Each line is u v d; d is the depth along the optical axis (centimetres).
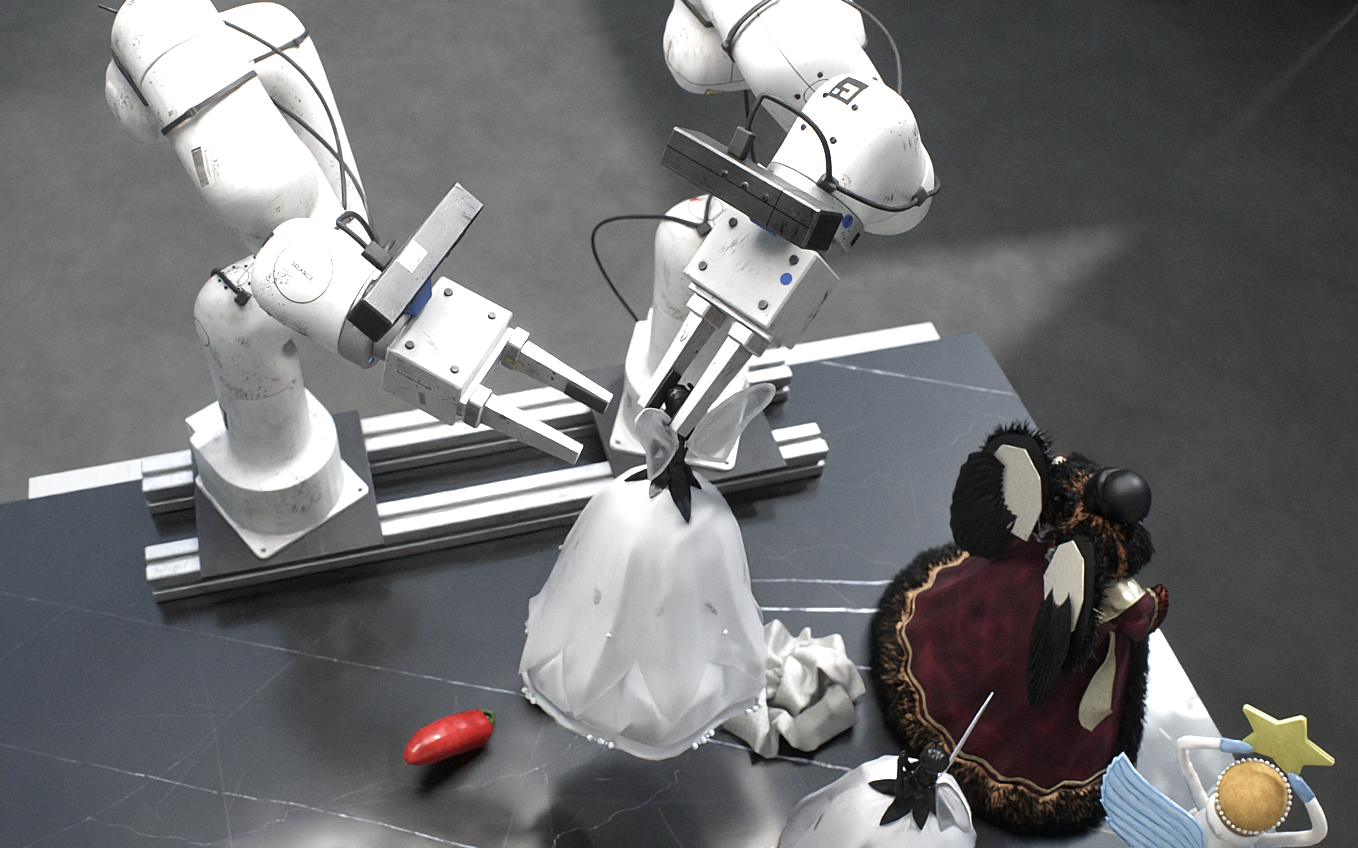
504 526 131.1
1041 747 112.8
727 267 86.4
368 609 125.2
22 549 126.4
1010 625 110.7
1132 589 102.1
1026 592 109.9
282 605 124.7
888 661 122.2
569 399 140.3
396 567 128.7
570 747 117.0
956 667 116.1
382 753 115.1
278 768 113.3
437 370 87.7
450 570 129.0
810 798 106.5
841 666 119.7
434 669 121.4
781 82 89.5
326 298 88.1
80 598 123.2
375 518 126.8
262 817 110.0
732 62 103.8
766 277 84.9
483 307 91.6
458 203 87.5
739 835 112.4
